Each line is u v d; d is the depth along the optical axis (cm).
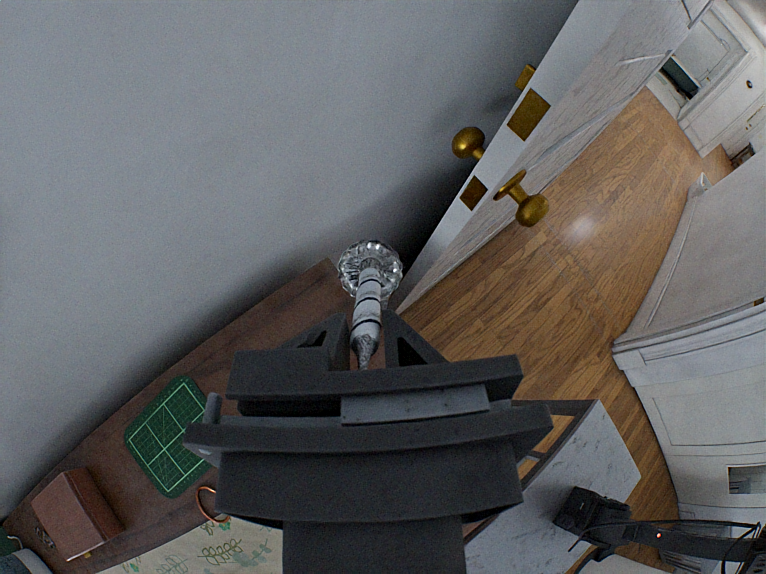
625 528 32.2
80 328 24.6
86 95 9.8
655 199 187.7
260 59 17.6
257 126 23.6
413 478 7.2
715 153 285.7
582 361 139.6
